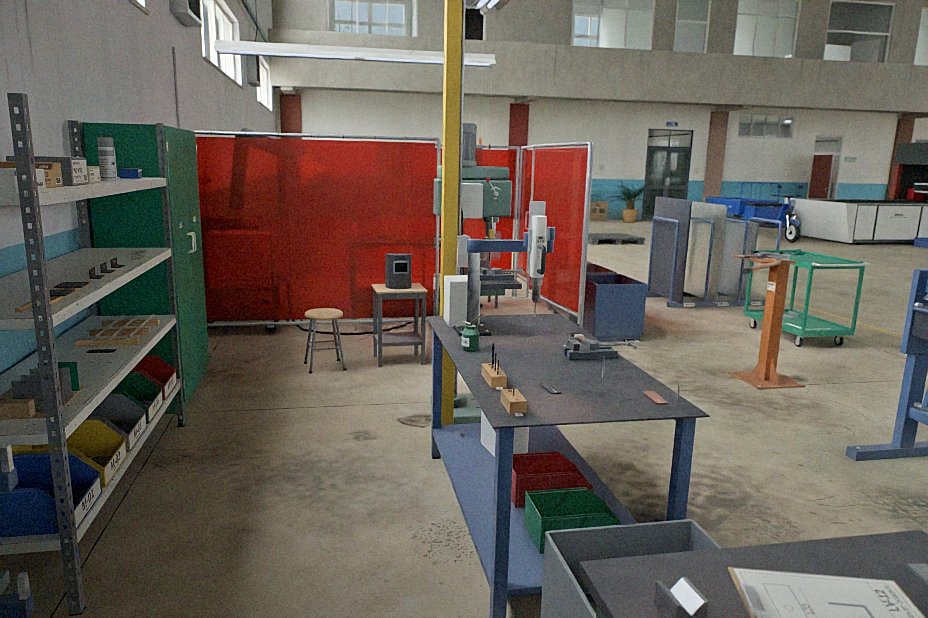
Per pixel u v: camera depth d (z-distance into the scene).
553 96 17.629
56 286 2.602
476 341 2.986
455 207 3.679
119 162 3.938
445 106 3.554
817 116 20.813
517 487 2.854
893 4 20.510
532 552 2.546
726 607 1.209
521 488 2.859
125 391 3.610
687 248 7.660
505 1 4.272
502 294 4.242
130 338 3.335
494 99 18.875
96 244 4.011
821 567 1.337
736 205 16.112
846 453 3.892
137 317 3.753
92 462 2.693
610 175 19.986
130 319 3.842
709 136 20.230
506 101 18.949
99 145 3.084
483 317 3.642
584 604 1.733
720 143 20.307
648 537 2.125
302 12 17.481
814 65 18.791
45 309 2.173
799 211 16.031
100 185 2.730
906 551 1.400
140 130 3.922
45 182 2.403
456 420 4.191
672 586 1.266
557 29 18.780
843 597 1.238
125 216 4.008
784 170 21.002
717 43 19.720
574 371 2.730
